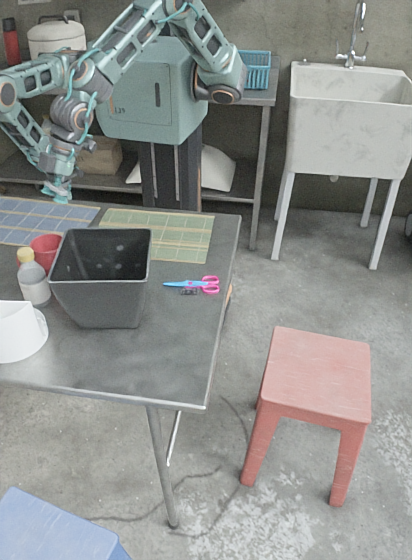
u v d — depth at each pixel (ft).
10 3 7.406
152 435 3.258
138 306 2.938
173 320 3.241
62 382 2.810
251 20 7.114
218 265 3.760
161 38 4.284
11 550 2.819
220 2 7.009
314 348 4.270
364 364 4.124
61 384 2.798
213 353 3.000
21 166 8.233
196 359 2.957
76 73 2.929
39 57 4.093
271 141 8.345
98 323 3.101
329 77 7.116
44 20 7.562
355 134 6.111
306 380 3.976
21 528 2.955
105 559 2.824
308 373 4.037
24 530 2.945
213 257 3.849
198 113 4.413
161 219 4.311
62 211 4.408
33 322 2.890
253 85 6.492
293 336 4.389
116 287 2.785
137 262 3.372
